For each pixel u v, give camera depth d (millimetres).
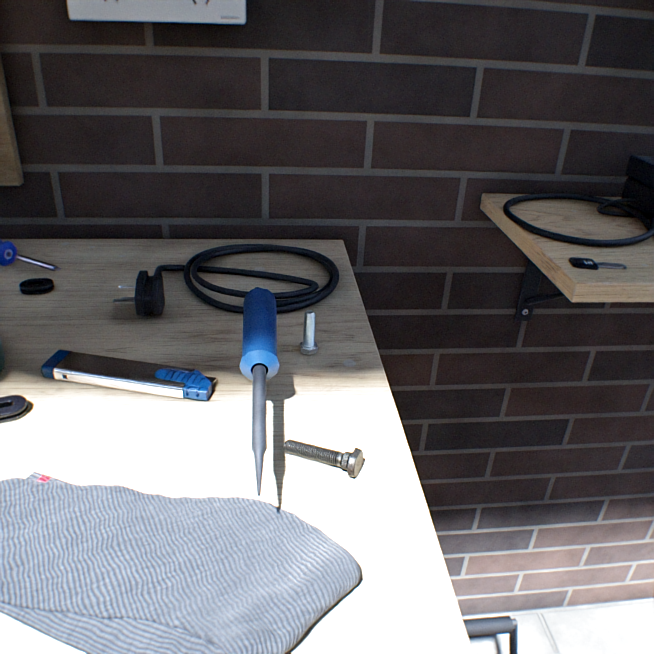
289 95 652
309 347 497
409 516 349
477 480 981
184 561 304
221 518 332
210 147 672
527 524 1051
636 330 862
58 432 397
